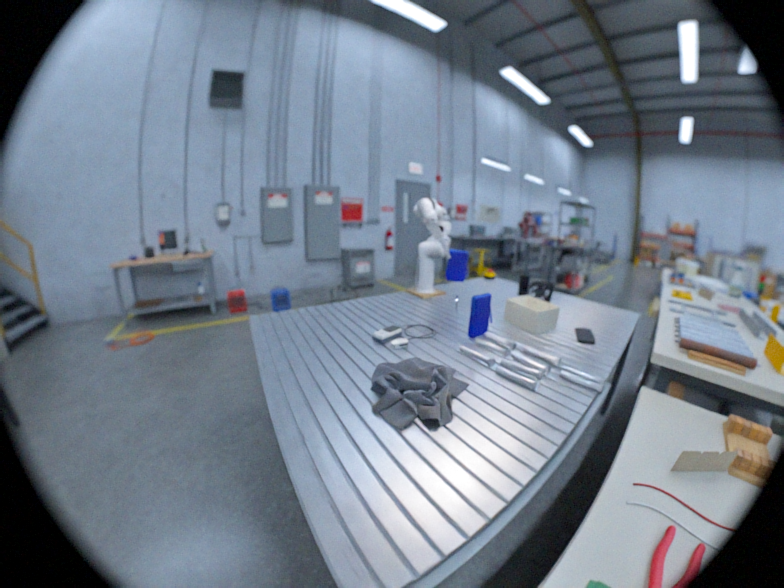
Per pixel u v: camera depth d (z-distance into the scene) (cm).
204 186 325.2
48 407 88.4
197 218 329.2
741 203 557.6
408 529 30.8
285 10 308.8
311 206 416.5
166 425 118.2
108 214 245.0
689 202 757.9
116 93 206.5
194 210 324.0
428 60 500.1
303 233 435.8
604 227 1133.1
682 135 582.7
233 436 124.2
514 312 114.2
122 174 246.2
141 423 112.8
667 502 22.6
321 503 34.6
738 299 99.0
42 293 190.7
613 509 25.4
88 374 138.9
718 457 22.9
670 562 13.8
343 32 379.1
